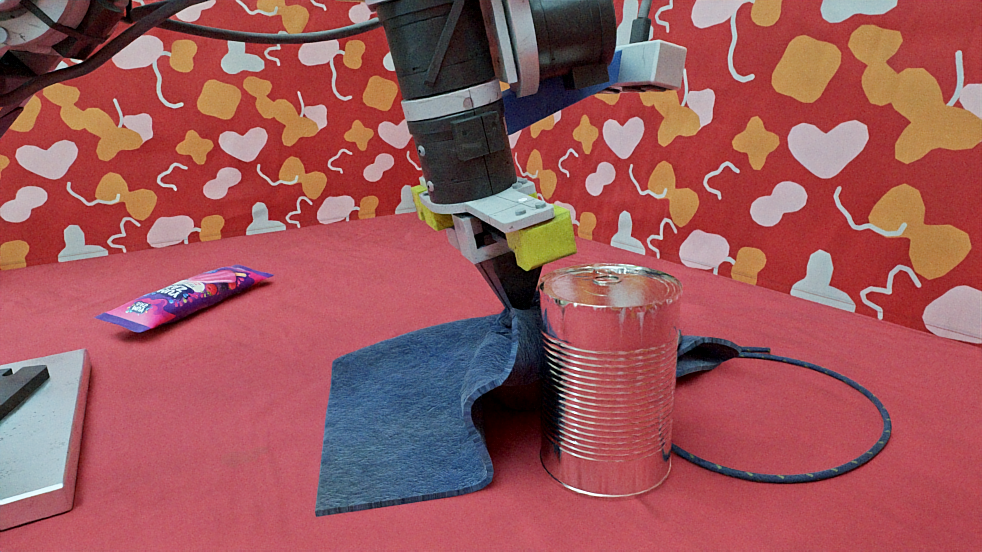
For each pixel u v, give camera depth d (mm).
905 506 295
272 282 726
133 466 357
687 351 436
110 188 886
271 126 985
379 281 713
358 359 461
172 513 313
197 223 960
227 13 912
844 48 519
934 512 289
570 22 304
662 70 345
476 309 605
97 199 880
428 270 751
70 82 830
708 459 343
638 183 769
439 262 786
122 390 456
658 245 758
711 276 681
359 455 354
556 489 322
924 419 371
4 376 424
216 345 538
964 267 469
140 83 875
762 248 628
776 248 614
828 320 538
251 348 529
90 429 400
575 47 311
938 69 459
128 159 889
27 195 834
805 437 359
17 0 265
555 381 309
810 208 574
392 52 315
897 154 497
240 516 310
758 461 338
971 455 332
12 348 548
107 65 848
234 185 976
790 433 364
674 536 284
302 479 339
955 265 474
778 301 592
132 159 892
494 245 342
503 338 371
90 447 378
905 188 497
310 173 1036
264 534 296
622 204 802
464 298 640
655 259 759
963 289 472
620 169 793
